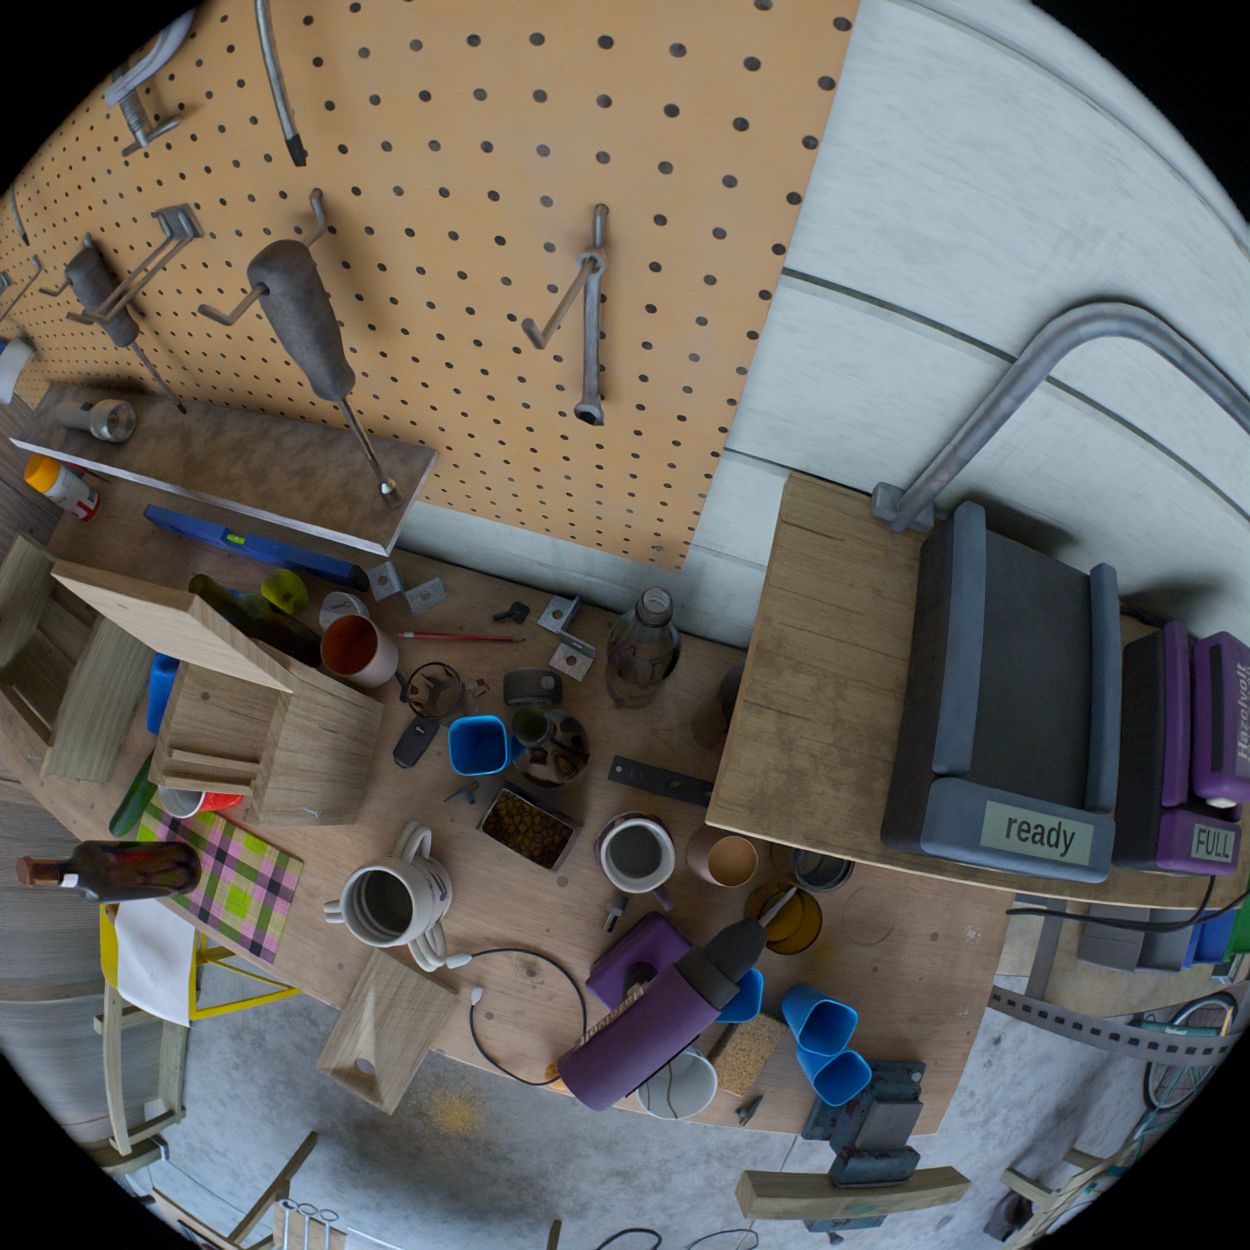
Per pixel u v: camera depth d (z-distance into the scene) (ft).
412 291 0.886
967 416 0.872
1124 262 0.463
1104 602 0.888
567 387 1.048
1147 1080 3.413
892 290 0.706
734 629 2.236
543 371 1.021
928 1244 3.134
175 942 2.527
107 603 1.092
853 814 0.961
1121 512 0.888
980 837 0.731
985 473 0.982
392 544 1.342
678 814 2.168
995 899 2.051
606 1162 3.844
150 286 0.943
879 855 0.937
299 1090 3.887
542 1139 3.913
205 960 3.669
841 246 0.671
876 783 0.980
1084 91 0.287
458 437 1.331
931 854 0.804
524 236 0.727
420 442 1.402
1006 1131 3.730
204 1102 3.646
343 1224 3.278
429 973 1.929
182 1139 3.356
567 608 2.413
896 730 1.013
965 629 0.853
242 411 1.460
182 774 1.548
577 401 1.082
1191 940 1.453
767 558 1.619
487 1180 3.710
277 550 2.293
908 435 0.977
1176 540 0.862
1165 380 0.581
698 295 0.756
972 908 2.042
